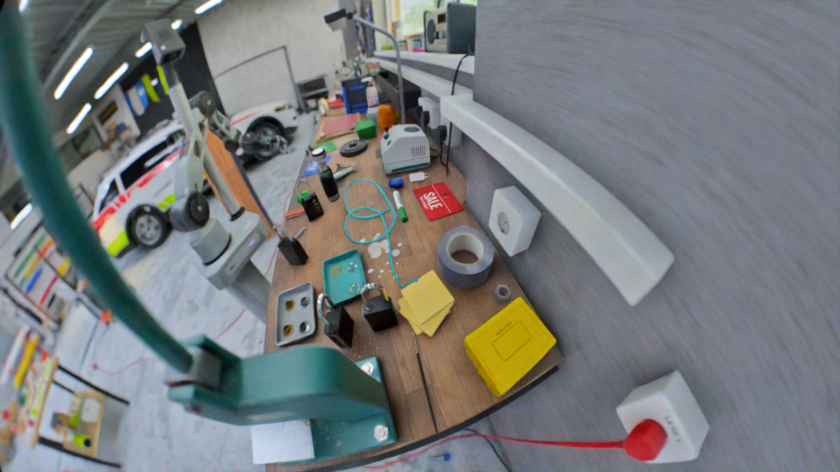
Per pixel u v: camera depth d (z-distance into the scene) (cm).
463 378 31.6
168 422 58.0
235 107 432.7
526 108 28.3
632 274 14.2
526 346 29.1
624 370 20.2
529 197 33.8
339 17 44.8
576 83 19.1
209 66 317.4
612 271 16.3
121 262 149.7
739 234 7.1
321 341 35.0
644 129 13.7
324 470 23.1
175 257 166.0
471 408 28.4
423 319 36.0
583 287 26.4
